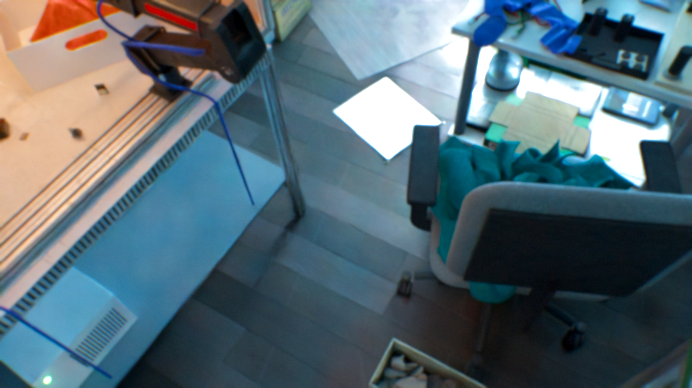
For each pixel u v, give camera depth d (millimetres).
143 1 922
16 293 950
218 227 1726
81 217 1031
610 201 811
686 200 798
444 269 1344
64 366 1376
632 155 1789
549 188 824
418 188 1233
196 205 1779
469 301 1777
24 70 1177
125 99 1201
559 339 1689
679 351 931
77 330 1374
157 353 1742
